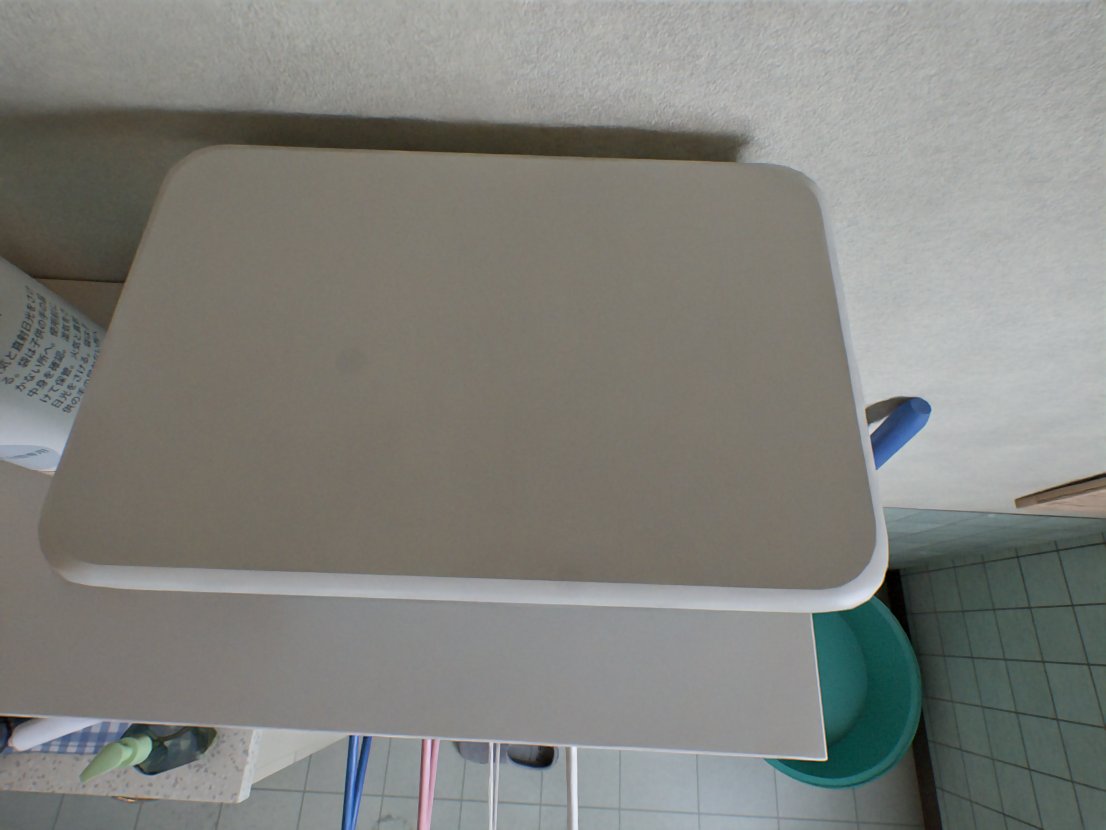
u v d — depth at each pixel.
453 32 0.220
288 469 0.194
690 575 0.183
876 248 0.326
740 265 0.228
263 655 0.309
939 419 0.560
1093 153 0.258
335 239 0.230
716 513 0.190
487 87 0.242
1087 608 1.021
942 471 0.719
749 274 0.226
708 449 0.199
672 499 0.192
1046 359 0.437
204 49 0.232
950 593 1.374
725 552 0.186
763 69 0.228
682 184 0.243
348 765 0.485
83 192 0.316
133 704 0.299
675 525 0.189
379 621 0.316
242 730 0.784
